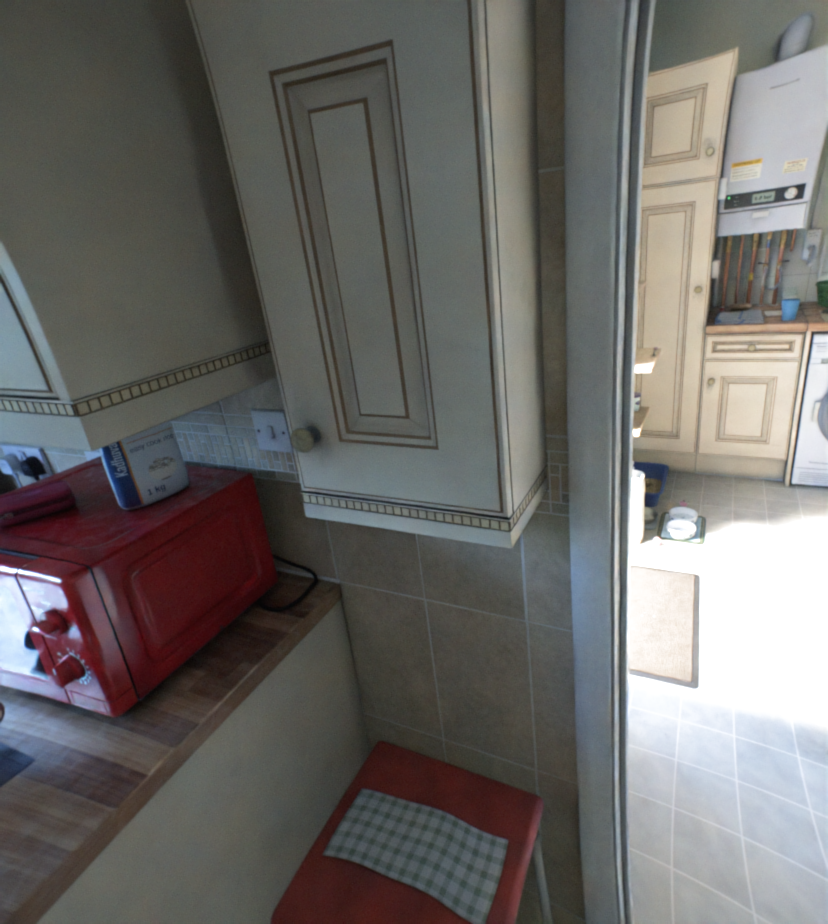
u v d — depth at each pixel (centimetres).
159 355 74.6
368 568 113.8
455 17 54.4
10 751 89.4
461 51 55.1
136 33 70.9
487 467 71.3
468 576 103.4
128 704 90.1
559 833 118.7
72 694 91.9
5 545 91.9
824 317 294.3
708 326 306.4
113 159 68.1
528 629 102.2
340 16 58.8
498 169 60.6
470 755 121.7
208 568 102.2
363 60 59.7
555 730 108.5
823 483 315.2
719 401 321.5
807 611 229.2
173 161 74.8
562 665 101.8
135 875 82.7
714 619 229.2
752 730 182.6
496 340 64.7
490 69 56.7
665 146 287.9
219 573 104.6
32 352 64.5
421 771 111.5
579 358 77.8
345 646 123.1
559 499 89.3
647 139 290.8
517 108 64.3
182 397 78.1
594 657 96.4
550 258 76.2
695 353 317.1
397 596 113.2
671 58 322.4
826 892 148.1
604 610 92.2
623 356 81.6
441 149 59.2
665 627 226.6
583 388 79.1
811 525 284.7
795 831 157.7
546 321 79.6
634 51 68.2
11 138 60.2
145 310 72.4
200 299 79.7
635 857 152.3
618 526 90.0
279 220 70.7
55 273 63.1
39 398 71.3
